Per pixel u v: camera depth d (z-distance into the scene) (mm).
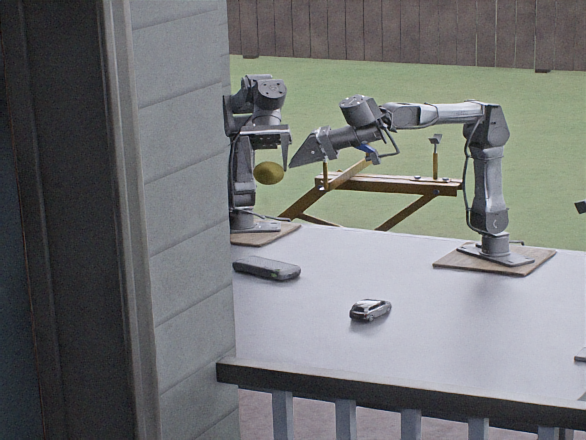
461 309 3341
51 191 2441
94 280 2474
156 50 2460
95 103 2351
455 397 2634
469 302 3387
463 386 2660
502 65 11962
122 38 2338
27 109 2388
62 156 2409
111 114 2355
